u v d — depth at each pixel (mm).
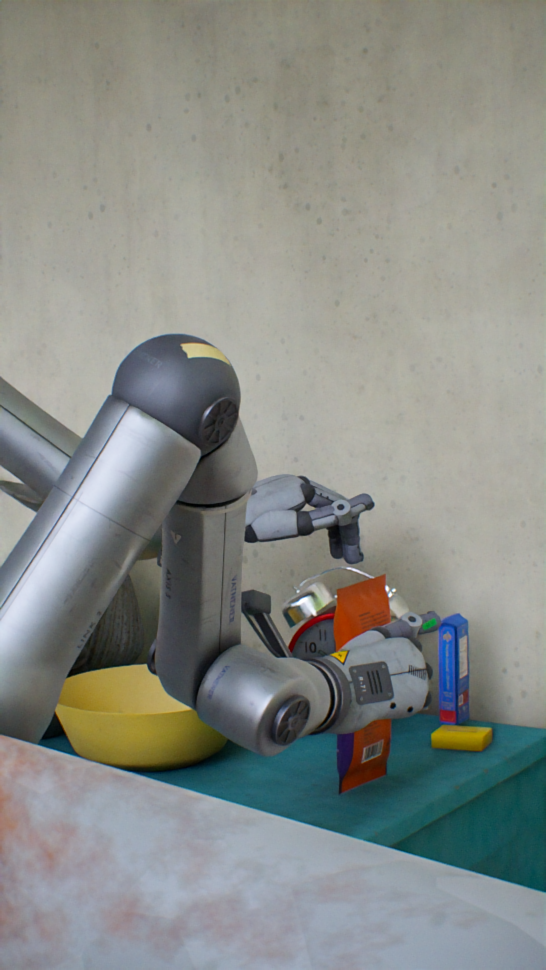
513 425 2465
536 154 2400
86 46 2662
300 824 356
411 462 2536
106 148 2671
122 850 350
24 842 356
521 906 329
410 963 324
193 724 2340
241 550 1959
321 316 2563
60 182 2712
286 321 2587
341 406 2569
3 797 363
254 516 2357
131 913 341
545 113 2387
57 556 1792
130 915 341
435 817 2252
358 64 2488
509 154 2416
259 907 337
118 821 355
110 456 1798
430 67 2445
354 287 2536
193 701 1996
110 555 1800
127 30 2630
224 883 341
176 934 337
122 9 2629
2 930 344
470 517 2510
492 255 2445
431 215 2474
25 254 2755
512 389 2459
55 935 342
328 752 2418
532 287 2428
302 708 1976
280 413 2610
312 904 335
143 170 2650
